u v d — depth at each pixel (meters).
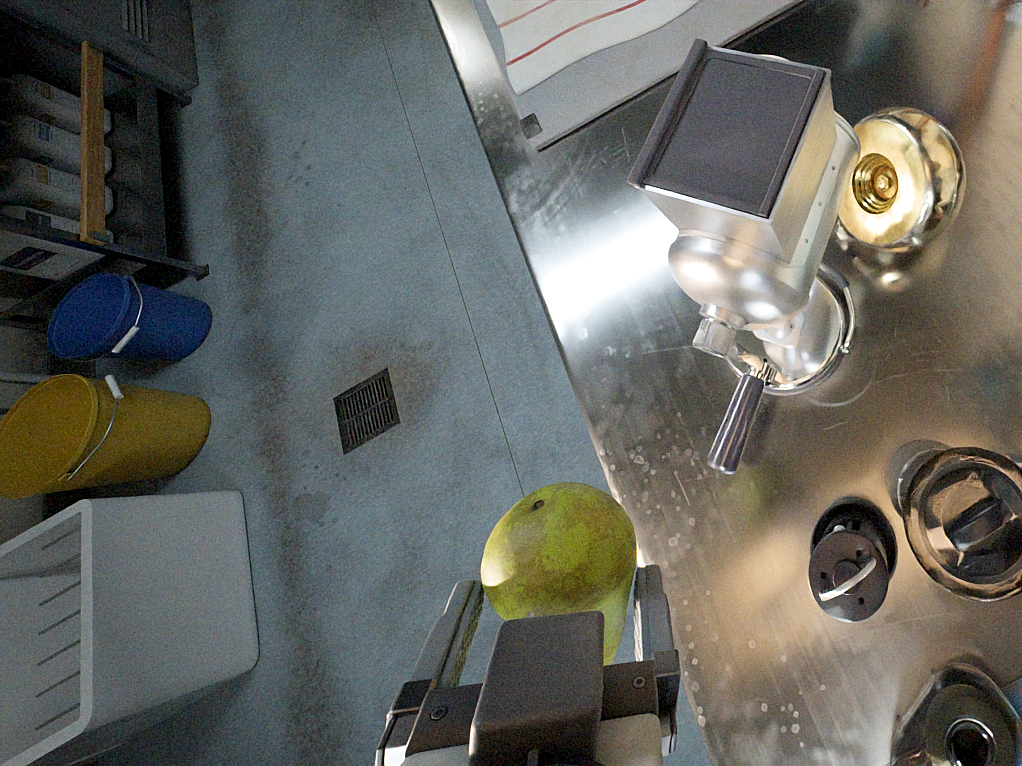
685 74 0.257
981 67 0.531
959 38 0.547
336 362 1.624
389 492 1.459
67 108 1.831
